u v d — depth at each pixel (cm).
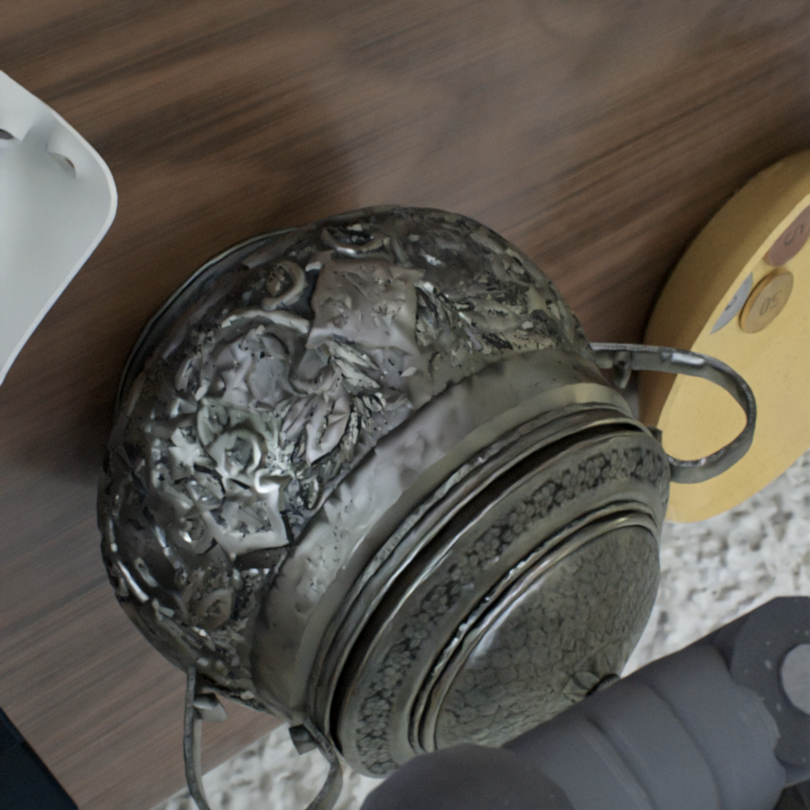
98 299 30.1
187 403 27.9
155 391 28.5
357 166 33.1
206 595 28.2
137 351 31.7
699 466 30.9
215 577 28.0
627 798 12.7
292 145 31.3
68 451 32.3
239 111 29.6
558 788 12.6
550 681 27.8
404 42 31.7
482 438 27.2
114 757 41.2
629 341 47.0
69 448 32.2
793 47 43.0
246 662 29.0
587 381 29.1
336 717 28.0
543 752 12.8
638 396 46.7
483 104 34.8
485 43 33.5
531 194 38.4
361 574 26.8
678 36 38.5
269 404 27.3
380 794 12.7
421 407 27.3
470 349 28.0
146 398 28.7
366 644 26.9
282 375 27.4
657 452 29.6
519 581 27.0
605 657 28.3
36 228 26.1
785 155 46.7
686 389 50.5
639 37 37.4
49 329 29.7
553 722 13.3
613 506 28.1
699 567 54.8
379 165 33.6
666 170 42.2
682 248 45.7
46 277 25.4
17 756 30.8
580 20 35.3
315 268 28.4
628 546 28.3
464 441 27.0
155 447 28.1
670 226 44.3
